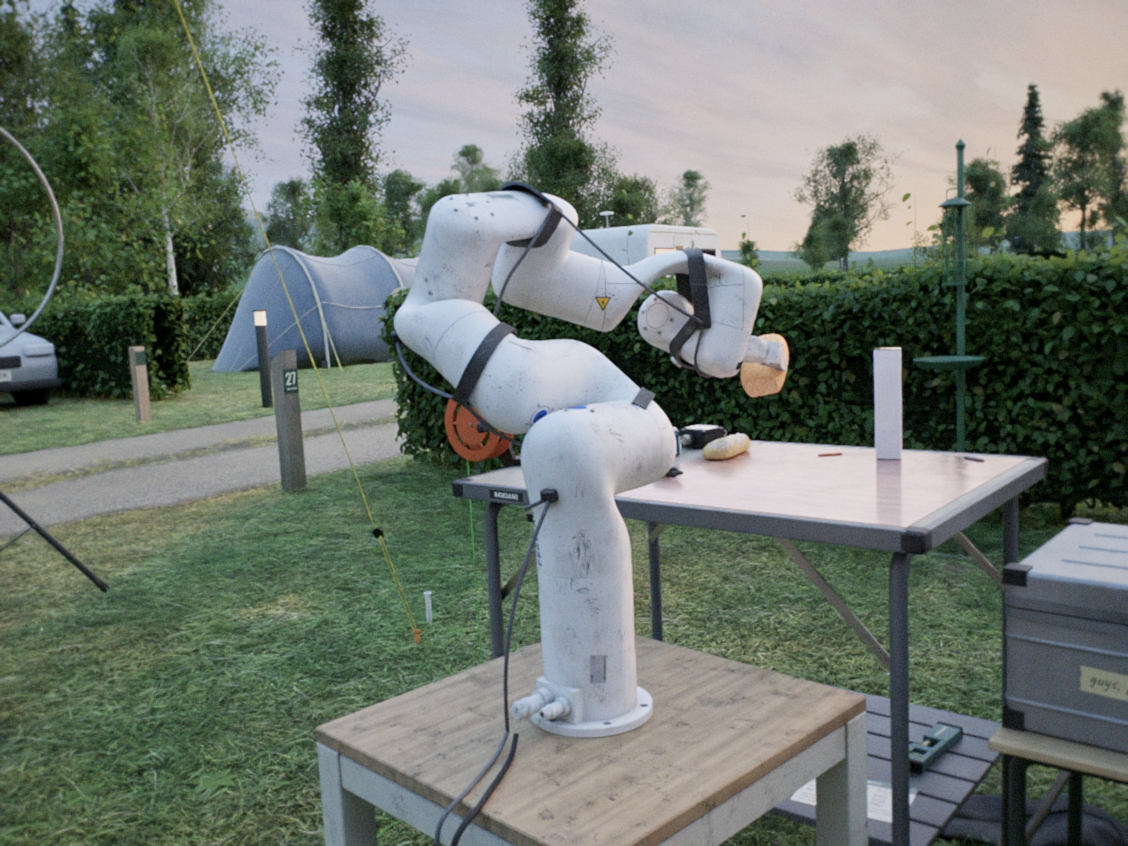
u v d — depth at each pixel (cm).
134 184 4334.9
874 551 372.4
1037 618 120.1
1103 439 355.9
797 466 159.4
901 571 120.2
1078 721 118.8
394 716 105.3
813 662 269.7
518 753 95.3
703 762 91.6
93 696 269.5
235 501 534.8
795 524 124.5
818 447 176.4
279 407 548.6
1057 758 116.5
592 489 95.6
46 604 360.1
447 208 110.4
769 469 158.0
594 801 85.6
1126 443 349.0
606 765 92.0
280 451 553.2
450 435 177.0
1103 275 350.1
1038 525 379.1
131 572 398.0
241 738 239.9
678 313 129.1
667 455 103.8
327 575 377.6
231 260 4748.6
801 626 294.9
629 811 83.7
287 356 545.1
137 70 4037.5
